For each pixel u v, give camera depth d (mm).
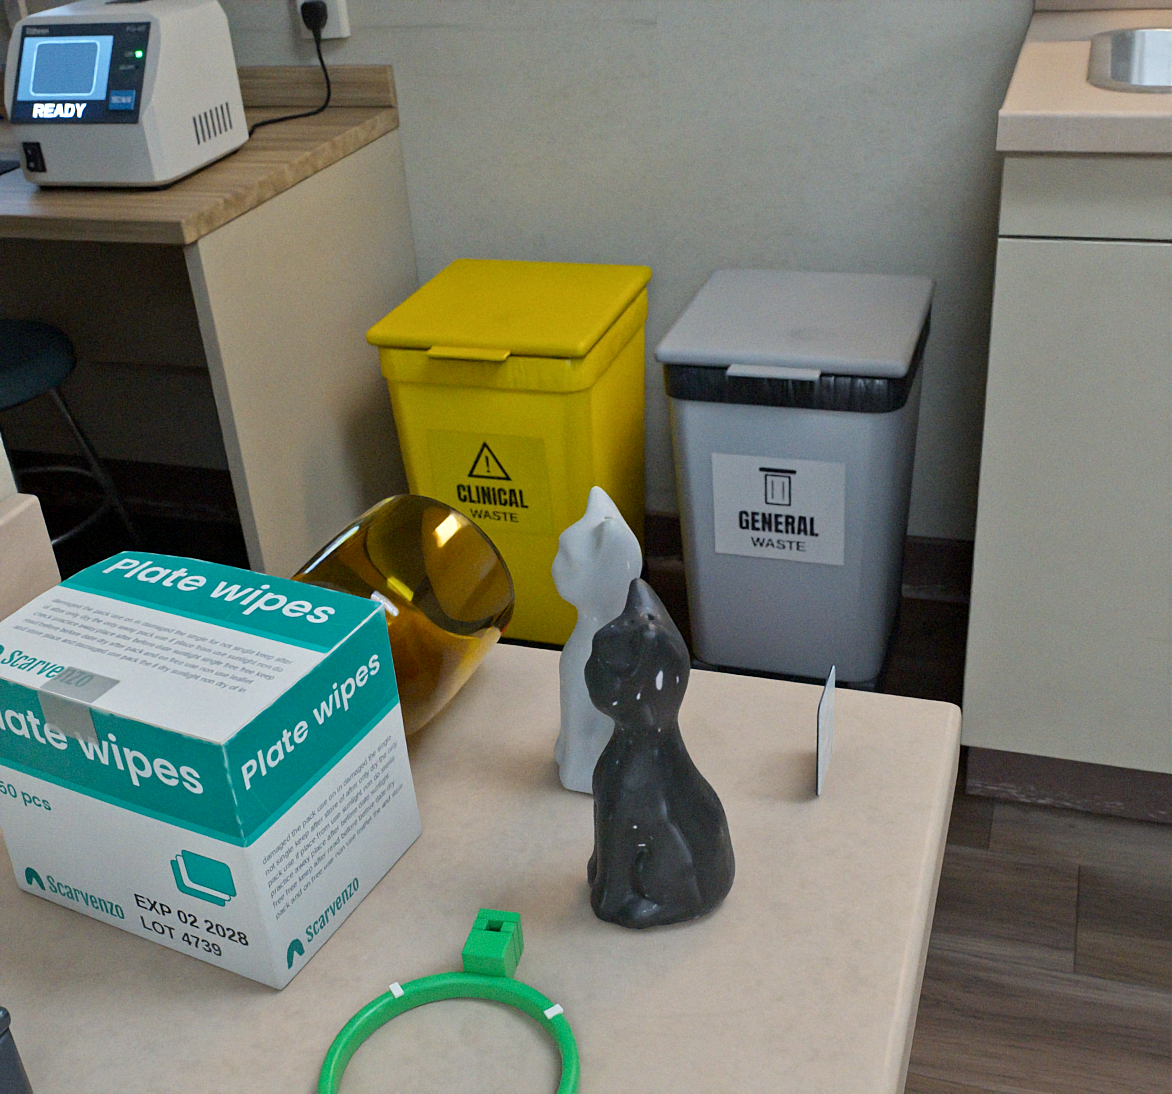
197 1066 430
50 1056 438
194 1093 422
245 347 1819
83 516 2703
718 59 1959
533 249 2190
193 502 2658
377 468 2206
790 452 1766
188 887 451
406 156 2184
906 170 1948
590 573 487
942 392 2086
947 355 2056
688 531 1882
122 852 460
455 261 2110
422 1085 418
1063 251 1406
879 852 492
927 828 501
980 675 1670
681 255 2115
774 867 489
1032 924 1613
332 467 2068
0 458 671
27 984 465
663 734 443
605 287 1958
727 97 1980
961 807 1797
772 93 1957
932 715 558
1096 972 1545
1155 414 1454
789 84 1944
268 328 1866
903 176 1954
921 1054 1466
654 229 2109
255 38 2171
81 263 2323
